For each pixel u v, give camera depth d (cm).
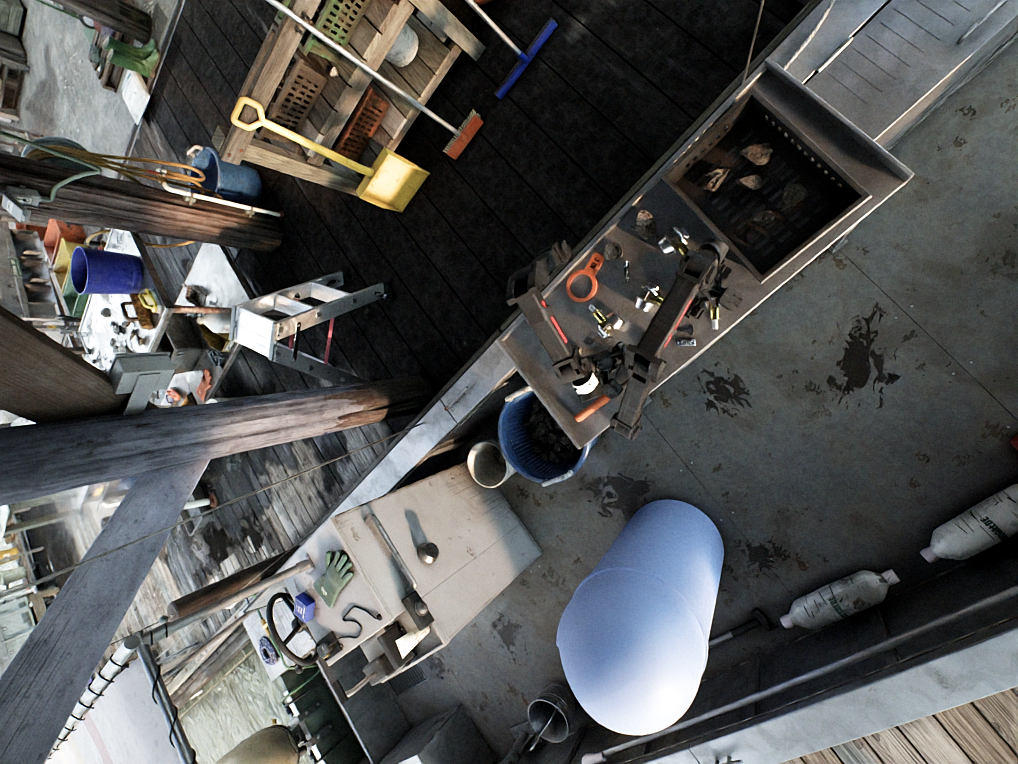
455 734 273.1
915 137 159.8
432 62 238.5
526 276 111.8
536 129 233.6
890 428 170.6
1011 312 150.8
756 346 192.0
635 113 208.6
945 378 161.2
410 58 243.0
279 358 237.1
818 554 185.7
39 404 127.1
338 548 177.8
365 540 181.9
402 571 183.8
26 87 618.2
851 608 170.3
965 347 157.7
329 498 337.1
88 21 472.0
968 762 164.5
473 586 203.3
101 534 142.3
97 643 124.8
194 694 532.9
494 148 248.0
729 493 201.6
